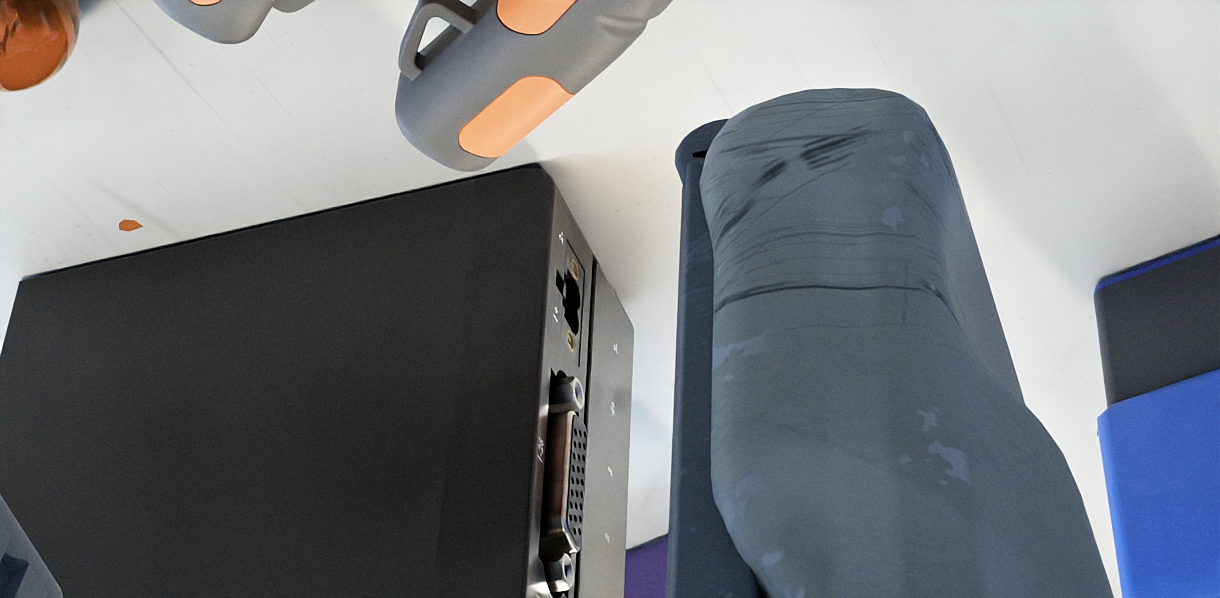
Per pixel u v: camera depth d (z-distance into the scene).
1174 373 0.383
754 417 0.092
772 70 0.369
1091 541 0.093
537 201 0.382
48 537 0.374
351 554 0.349
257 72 0.375
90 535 0.371
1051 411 0.436
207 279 0.399
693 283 0.103
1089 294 0.408
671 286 0.412
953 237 0.105
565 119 0.380
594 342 0.388
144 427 0.382
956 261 0.105
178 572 0.359
